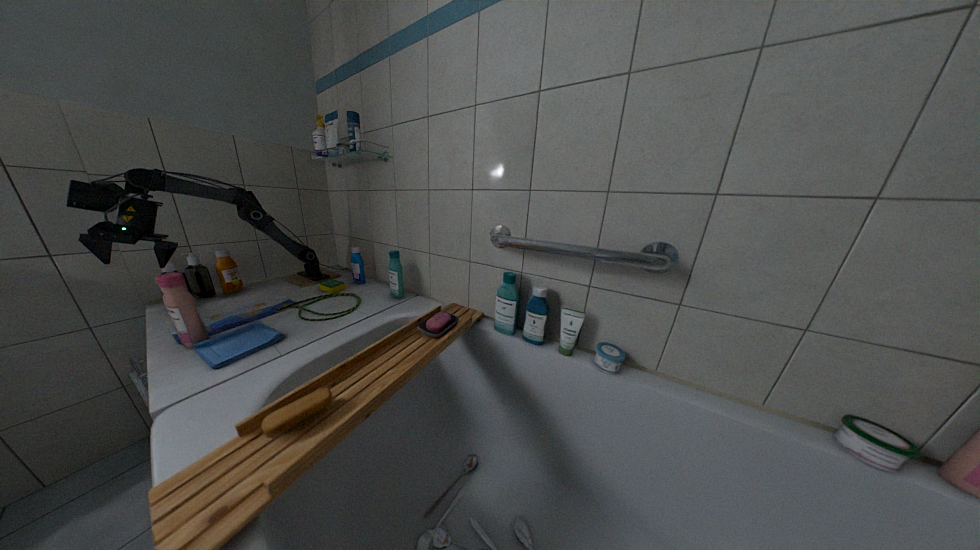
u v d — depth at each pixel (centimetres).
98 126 57.4
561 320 57.7
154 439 31.0
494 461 65.9
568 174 53.0
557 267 59.6
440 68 64.7
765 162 35.6
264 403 39.4
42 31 49.0
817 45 30.2
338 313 72.4
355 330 64.0
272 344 55.0
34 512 52.8
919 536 29.8
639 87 42.3
